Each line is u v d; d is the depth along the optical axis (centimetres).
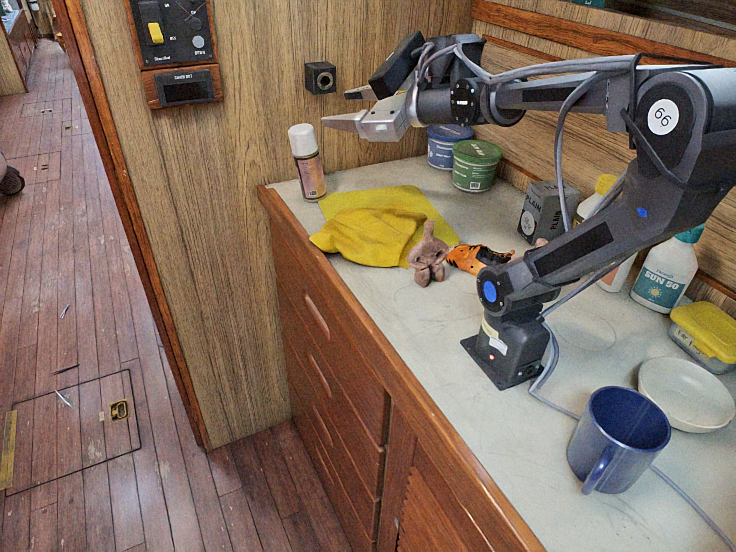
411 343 66.0
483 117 53.4
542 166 97.6
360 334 66.0
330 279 71.9
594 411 51.5
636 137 33.5
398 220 89.5
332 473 115.1
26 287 203.3
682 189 32.2
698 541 45.3
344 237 84.2
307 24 88.1
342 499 112.7
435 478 58.8
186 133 89.0
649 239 36.4
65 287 204.3
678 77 30.0
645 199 34.7
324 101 98.4
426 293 74.8
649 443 48.5
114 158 84.7
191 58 80.6
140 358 173.5
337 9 89.0
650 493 49.3
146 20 73.4
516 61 96.3
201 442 144.3
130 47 76.9
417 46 63.0
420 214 91.5
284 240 97.4
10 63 402.3
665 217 34.5
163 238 98.7
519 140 101.5
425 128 114.5
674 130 30.9
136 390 161.9
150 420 152.7
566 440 54.3
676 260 67.6
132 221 92.8
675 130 30.8
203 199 98.1
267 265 115.4
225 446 146.2
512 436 54.5
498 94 50.2
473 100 53.2
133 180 89.2
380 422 72.8
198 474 138.4
